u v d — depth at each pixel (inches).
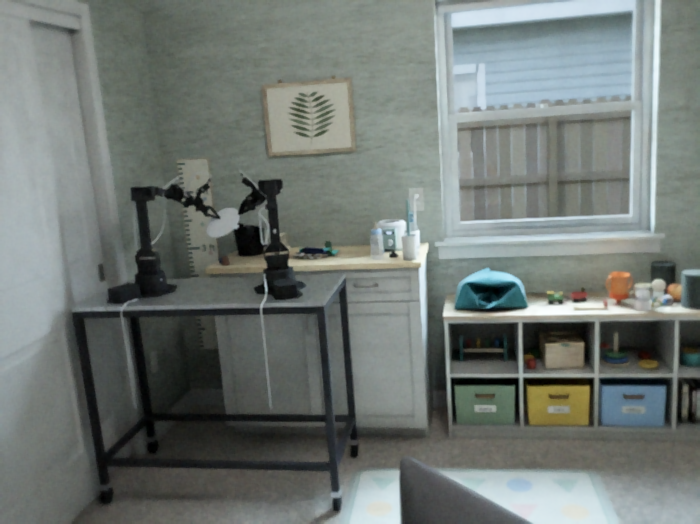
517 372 122.83
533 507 102.74
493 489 108.44
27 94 99.72
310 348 124.64
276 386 127.90
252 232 131.30
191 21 133.31
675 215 125.47
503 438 125.74
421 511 58.58
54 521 102.96
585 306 119.89
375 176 133.68
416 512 59.17
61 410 105.66
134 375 126.46
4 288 93.75
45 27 106.98
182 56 135.17
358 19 127.68
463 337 136.73
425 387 123.21
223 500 111.43
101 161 117.98
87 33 114.06
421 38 126.45
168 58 135.76
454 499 56.74
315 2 128.37
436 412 138.95
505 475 112.36
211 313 101.96
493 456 119.50
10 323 94.60
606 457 116.44
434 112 128.99
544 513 101.02
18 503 95.60
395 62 128.22
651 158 126.56
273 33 131.03
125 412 127.51
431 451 122.87
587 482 108.53
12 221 95.78
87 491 111.78
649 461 114.16
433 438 127.79
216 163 138.85
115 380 124.35
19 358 96.71
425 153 130.99
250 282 114.70
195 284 116.16
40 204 102.33
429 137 130.19
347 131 132.20
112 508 111.39
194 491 114.88
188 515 107.77
